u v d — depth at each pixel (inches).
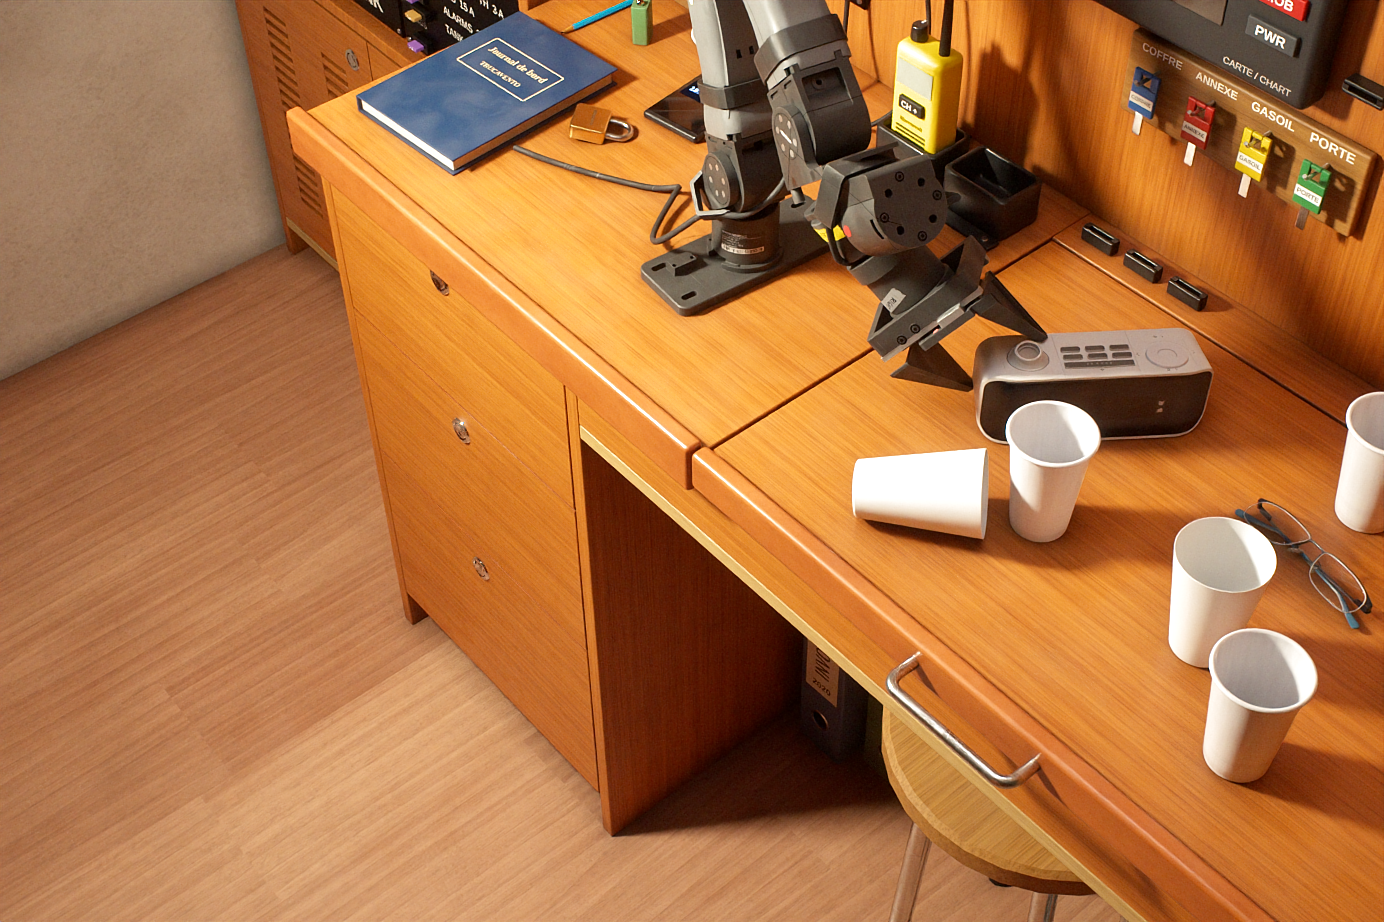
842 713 86.57
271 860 86.36
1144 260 65.92
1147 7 60.10
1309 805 50.39
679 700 83.96
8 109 100.56
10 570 99.36
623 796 85.40
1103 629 54.82
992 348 59.64
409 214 68.73
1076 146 67.60
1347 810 50.25
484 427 75.46
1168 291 65.22
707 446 60.52
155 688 93.57
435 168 71.41
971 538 57.45
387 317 78.14
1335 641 54.31
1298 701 49.51
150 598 97.76
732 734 89.14
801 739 90.49
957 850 65.68
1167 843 49.11
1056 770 51.15
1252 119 59.99
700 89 62.55
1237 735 49.25
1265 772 51.05
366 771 89.74
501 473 76.24
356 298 79.99
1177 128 62.74
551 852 86.33
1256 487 58.70
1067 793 51.26
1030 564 56.66
